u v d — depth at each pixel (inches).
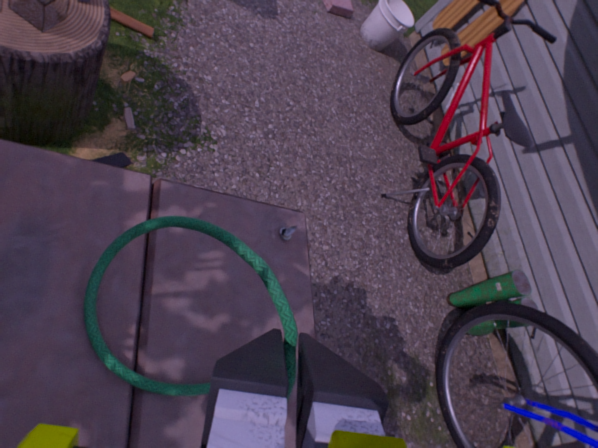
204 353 10.09
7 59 31.25
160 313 9.84
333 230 63.25
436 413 60.78
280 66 71.71
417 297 68.84
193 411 9.41
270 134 63.43
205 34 63.69
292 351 7.13
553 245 69.21
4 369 7.75
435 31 78.45
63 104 38.48
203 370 9.91
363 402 5.16
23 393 7.77
